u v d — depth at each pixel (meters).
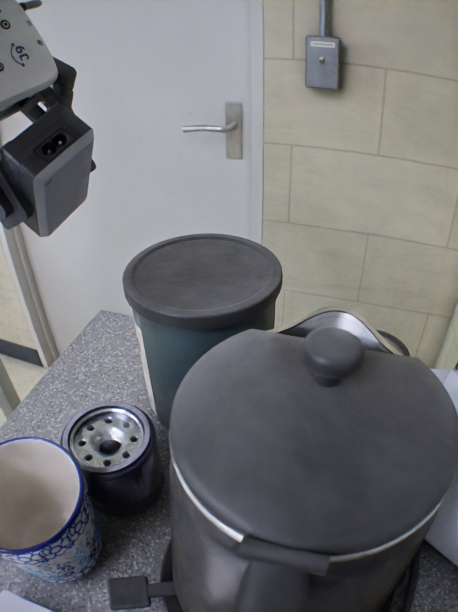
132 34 0.960
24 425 0.422
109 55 1.010
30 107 0.259
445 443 0.143
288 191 1.013
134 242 1.347
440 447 0.141
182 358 0.348
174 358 0.351
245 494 0.131
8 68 0.217
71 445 0.320
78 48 1.018
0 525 0.280
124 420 0.350
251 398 0.162
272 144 0.957
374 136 0.869
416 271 1.017
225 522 0.128
